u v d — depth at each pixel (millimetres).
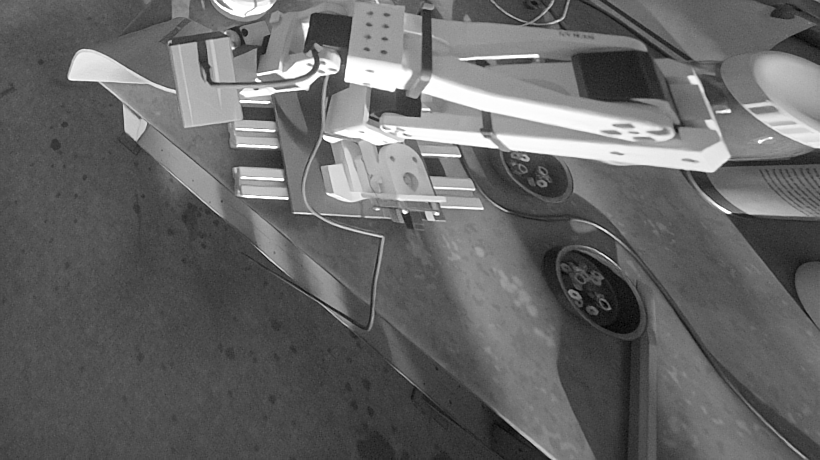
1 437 867
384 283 342
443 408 752
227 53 243
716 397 300
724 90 437
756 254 351
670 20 489
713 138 152
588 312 322
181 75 246
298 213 344
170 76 371
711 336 320
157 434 867
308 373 921
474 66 194
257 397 899
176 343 953
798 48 465
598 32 481
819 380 305
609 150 178
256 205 378
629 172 391
